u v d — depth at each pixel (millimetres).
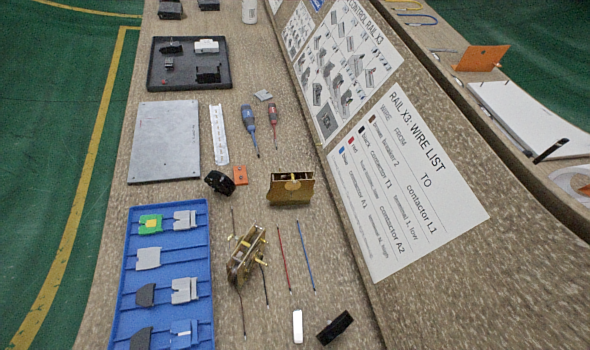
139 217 689
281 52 1204
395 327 565
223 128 891
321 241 702
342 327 523
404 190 609
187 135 849
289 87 1064
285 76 1103
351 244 675
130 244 647
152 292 576
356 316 606
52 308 1288
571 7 3784
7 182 1634
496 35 3415
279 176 697
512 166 517
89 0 2907
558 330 399
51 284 1341
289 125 941
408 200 597
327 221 737
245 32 1274
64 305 1295
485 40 3326
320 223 732
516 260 434
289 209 748
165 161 783
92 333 544
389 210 629
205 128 894
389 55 718
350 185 737
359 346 572
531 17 3695
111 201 710
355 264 675
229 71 1076
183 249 653
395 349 548
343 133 798
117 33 2650
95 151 1816
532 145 972
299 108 998
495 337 439
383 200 647
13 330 1250
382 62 733
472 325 463
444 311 499
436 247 532
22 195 1593
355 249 663
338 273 658
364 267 639
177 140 833
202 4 1333
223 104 970
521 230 436
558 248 406
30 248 1431
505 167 469
